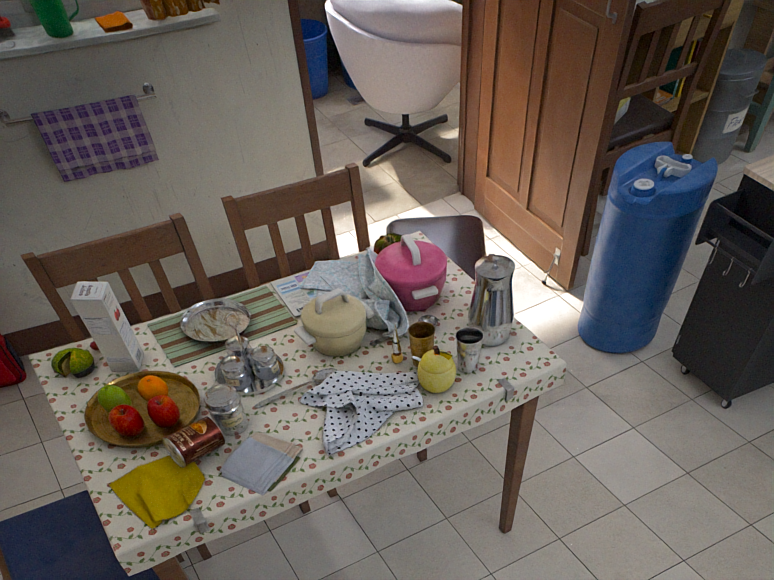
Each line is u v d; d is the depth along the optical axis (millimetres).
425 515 2350
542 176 2958
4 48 2236
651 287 2558
